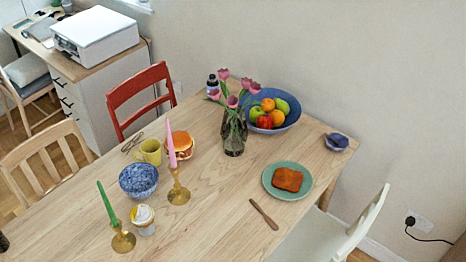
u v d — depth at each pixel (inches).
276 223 49.75
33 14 103.76
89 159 65.63
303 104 67.54
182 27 79.13
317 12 54.80
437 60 45.56
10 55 106.73
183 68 87.35
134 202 52.39
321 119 66.46
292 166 56.82
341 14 52.16
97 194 53.36
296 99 64.64
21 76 90.26
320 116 66.24
